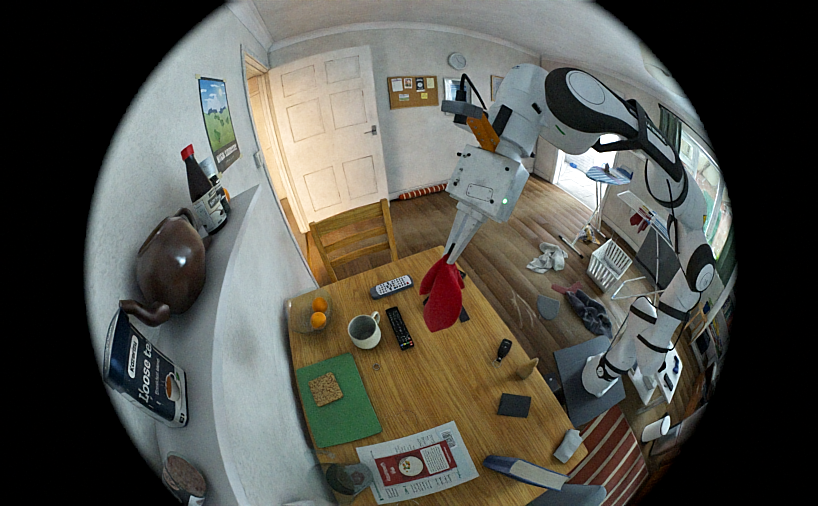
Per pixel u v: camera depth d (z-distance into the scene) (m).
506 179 0.273
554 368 1.236
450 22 1.166
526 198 2.769
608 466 0.518
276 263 0.961
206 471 0.056
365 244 2.271
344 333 0.770
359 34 1.213
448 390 0.608
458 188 0.329
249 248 0.678
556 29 0.610
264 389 0.446
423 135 2.402
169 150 0.192
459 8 0.763
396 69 1.684
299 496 0.256
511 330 1.500
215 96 0.347
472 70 1.889
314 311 0.770
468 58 1.744
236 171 0.628
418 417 0.556
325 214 2.456
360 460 0.459
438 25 1.278
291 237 1.420
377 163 2.277
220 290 0.210
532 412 0.512
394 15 0.973
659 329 0.263
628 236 2.001
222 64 0.295
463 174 0.321
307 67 1.237
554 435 0.436
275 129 1.593
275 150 1.745
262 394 0.424
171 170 0.219
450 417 0.547
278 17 0.428
